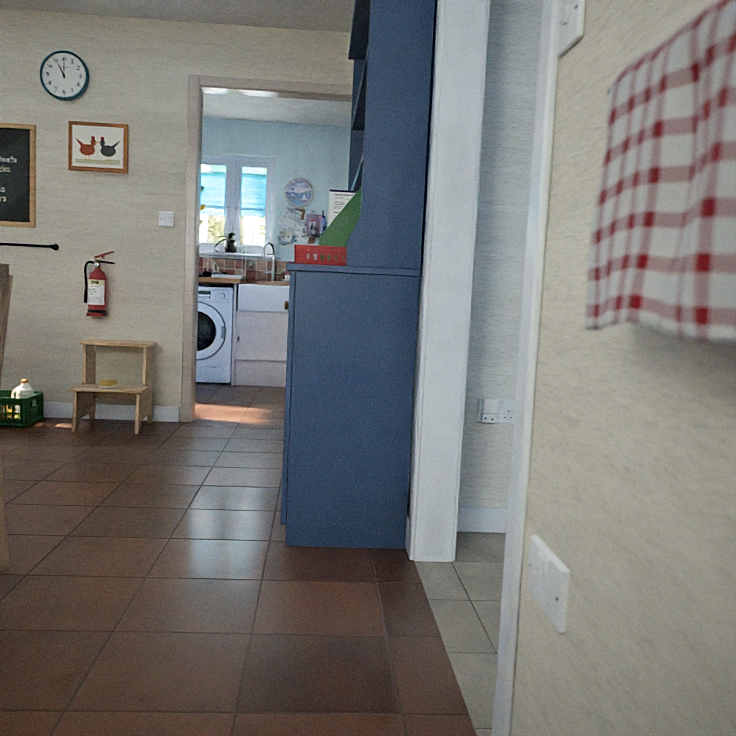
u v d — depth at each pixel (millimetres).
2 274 1958
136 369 4438
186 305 4403
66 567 2116
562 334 1004
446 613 1929
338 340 2325
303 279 2298
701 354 641
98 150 4263
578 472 923
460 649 1734
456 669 1639
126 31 4235
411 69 2254
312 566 2215
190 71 4280
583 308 929
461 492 2609
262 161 6780
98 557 2204
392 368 2345
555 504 1004
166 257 4381
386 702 1492
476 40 2149
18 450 3530
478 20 2144
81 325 4391
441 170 2182
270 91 4319
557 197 1050
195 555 2259
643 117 574
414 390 2457
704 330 467
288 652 1679
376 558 2308
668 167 533
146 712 1419
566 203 1010
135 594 1957
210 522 2584
